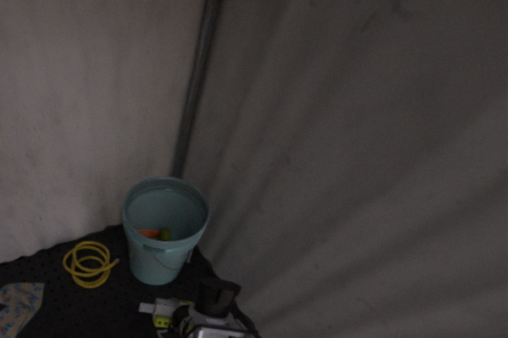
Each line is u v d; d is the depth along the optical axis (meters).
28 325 0.830
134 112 0.637
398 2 0.297
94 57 0.509
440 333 0.388
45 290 0.883
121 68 0.543
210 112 0.632
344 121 0.390
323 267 0.523
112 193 0.851
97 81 0.548
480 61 0.265
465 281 0.339
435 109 0.305
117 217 0.967
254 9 0.447
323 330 0.584
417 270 0.381
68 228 0.901
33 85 0.500
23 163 0.634
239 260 0.768
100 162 0.731
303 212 0.519
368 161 0.386
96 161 0.716
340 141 0.407
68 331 0.823
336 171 0.433
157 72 0.583
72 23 0.447
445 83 0.292
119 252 0.951
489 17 0.252
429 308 0.383
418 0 0.283
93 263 0.930
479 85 0.270
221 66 0.550
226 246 0.798
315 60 0.392
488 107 0.268
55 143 0.618
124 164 0.769
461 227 0.322
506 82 0.254
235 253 0.767
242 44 0.492
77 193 0.786
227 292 0.273
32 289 0.883
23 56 0.457
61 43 0.467
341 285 0.500
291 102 0.449
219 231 0.797
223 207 0.733
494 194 0.291
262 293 0.720
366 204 0.404
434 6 0.276
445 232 0.337
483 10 0.253
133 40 0.508
